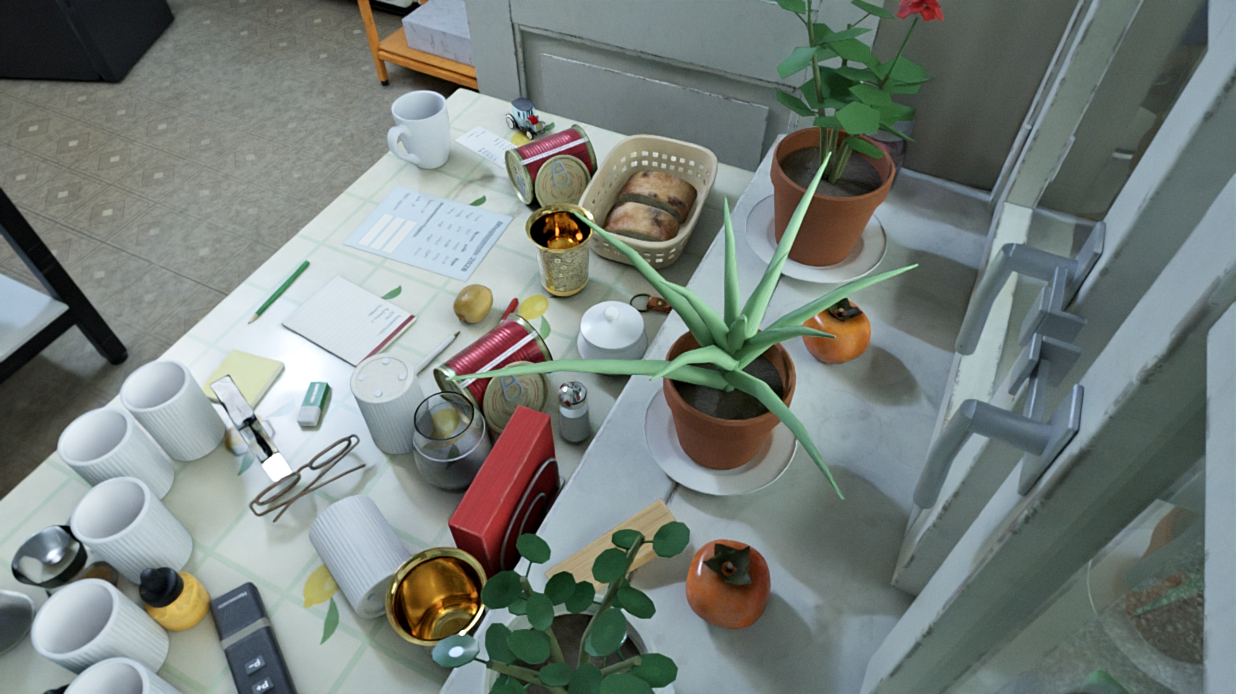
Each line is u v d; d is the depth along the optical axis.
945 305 0.898
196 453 0.901
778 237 0.939
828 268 0.925
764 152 1.491
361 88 2.766
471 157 1.278
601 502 0.737
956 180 1.041
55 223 2.310
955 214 1.000
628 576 0.692
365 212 1.191
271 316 1.054
